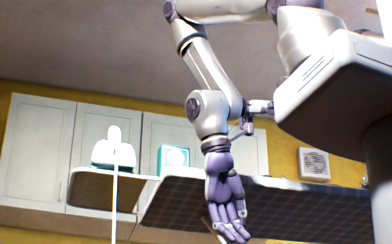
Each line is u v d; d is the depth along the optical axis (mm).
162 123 3718
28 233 3474
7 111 3823
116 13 3389
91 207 1724
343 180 4273
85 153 3478
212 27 3496
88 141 3521
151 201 1655
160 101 4165
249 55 3722
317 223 1790
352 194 1627
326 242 1935
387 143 1030
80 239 3548
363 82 965
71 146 3476
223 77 1354
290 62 1097
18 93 3546
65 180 3362
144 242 3630
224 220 1270
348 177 4298
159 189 1584
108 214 3334
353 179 4302
